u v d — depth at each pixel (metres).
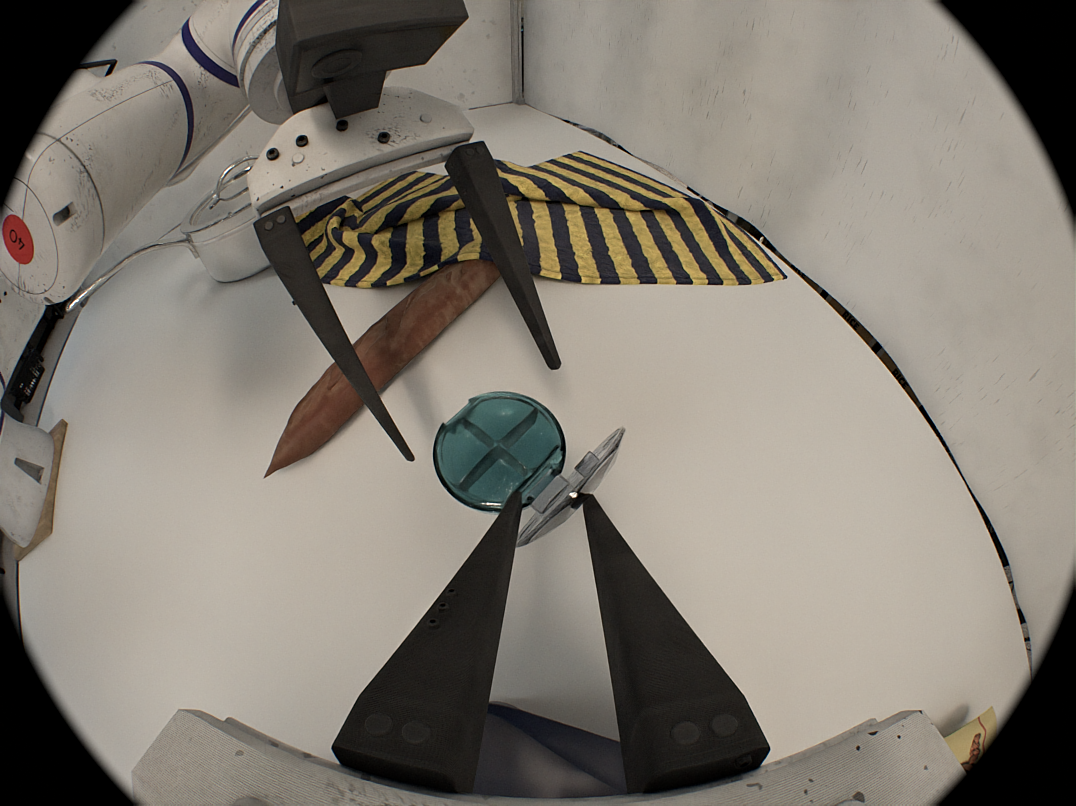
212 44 0.093
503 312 0.345
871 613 0.188
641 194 0.438
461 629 0.067
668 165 0.531
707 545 0.232
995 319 0.170
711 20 0.290
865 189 0.264
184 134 0.116
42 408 0.283
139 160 0.086
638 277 0.369
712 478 0.258
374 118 0.139
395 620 0.205
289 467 0.259
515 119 0.685
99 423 0.272
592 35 0.480
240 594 0.201
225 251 0.346
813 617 0.195
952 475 0.242
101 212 0.072
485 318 0.341
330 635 0.195
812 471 0.258
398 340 0.289
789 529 0.234
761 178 0.400
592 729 0.169
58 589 0.143
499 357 0.316
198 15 0.072
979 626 0.144
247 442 0.269
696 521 0.241
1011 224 0.115
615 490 0.255
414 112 0.148
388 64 0.107
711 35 0.308
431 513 0.245
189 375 0.310
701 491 0.253
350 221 0.399
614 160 0.551
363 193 0.489
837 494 0.245
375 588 0.216
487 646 0.068
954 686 0.121
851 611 0.192
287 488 0.250
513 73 0.702
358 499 0.248
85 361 0.336
